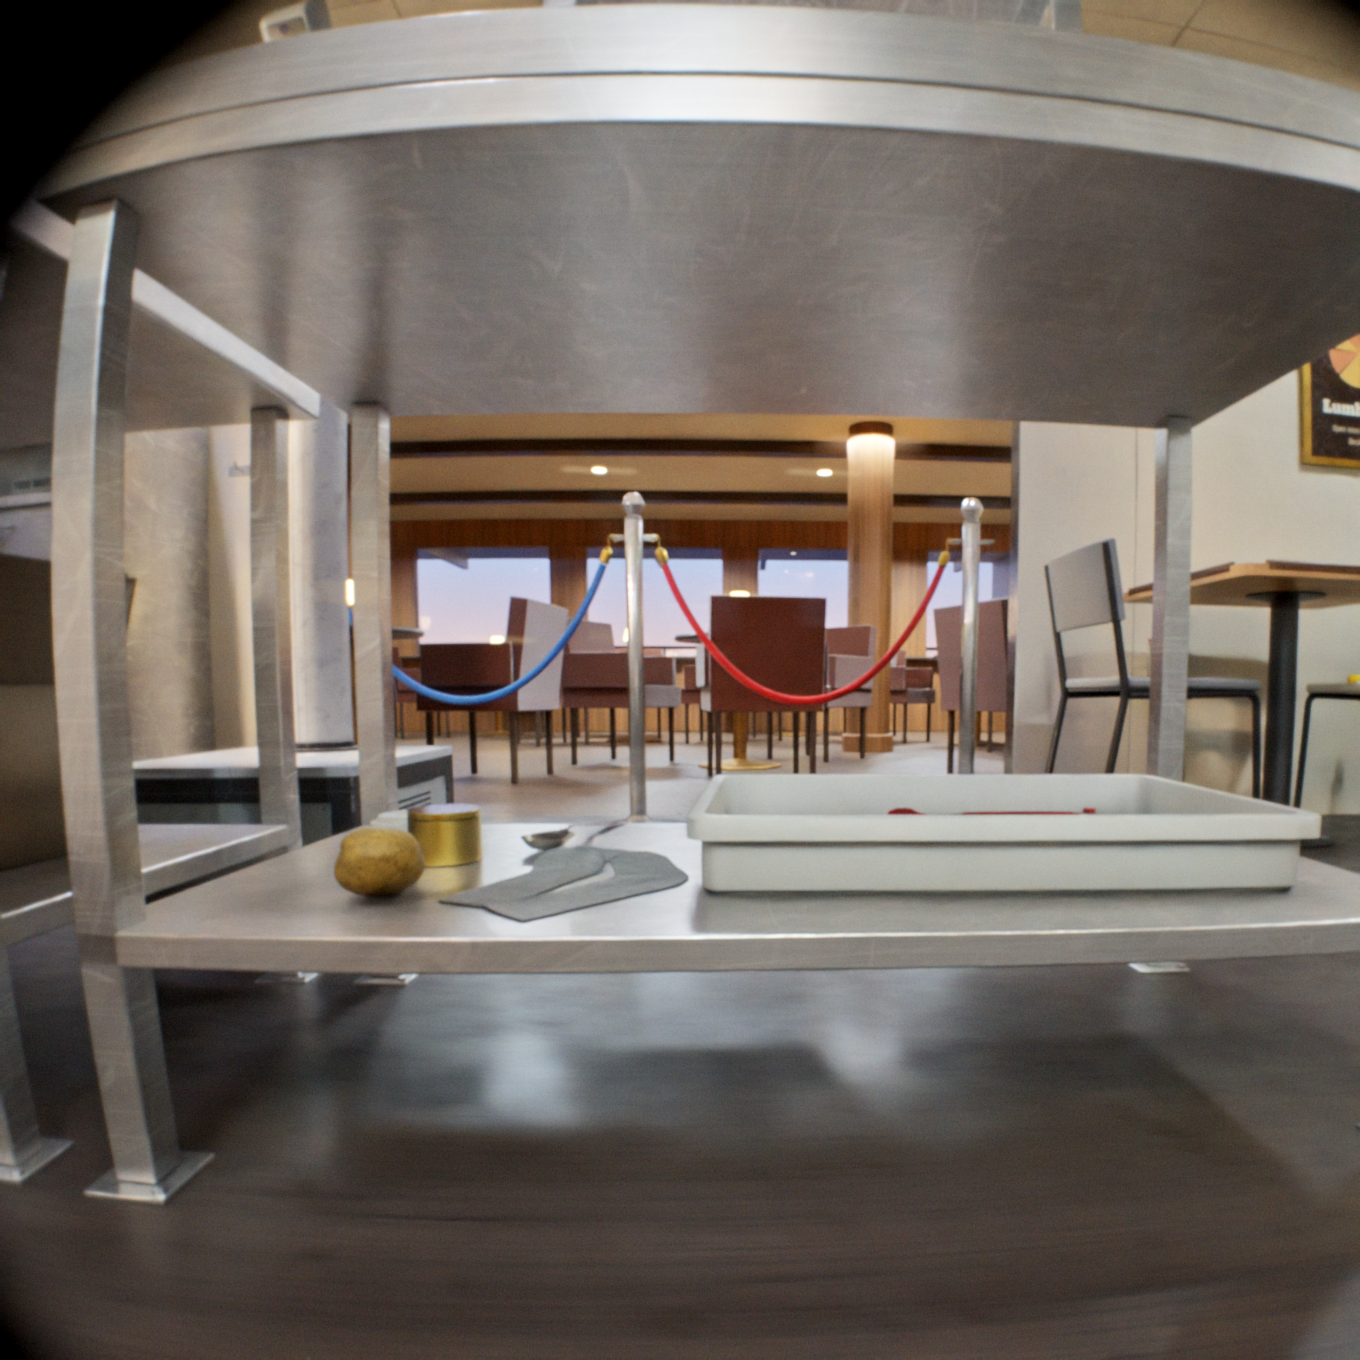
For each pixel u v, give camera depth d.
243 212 0.609
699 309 0.849
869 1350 0.504
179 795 1.272
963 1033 1.011
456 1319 0.521
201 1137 0.726
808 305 0.841
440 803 1.716
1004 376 1.031
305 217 0.629
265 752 1.135
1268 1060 0.913
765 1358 0.497
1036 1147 0.748
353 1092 0.837
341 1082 0.858
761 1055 0.949
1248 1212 0.632
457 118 0.532
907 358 0.980
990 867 0.758
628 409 1.164
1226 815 0.753
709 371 1.024
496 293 0.797
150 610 2.273
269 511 1.100
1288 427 2.699
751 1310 0.541
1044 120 0.554
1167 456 1.160
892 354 0.969
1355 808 2.858
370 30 0.519
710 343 0.938
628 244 0.712
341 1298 0.532
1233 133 0.561
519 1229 0.624
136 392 0.978
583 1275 0.573
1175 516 1.169
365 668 1.131
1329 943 0.666
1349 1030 0.985
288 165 0.554
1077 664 2.747
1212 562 2.734
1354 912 0.688
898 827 0.741
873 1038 0.997
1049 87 0.551
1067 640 2.736
